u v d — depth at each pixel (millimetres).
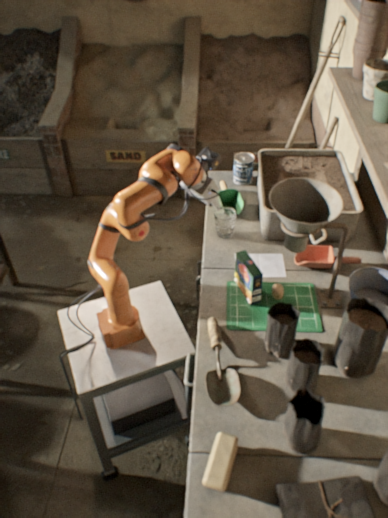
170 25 3518
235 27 3508
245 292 1536
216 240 1785
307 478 1111
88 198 3446
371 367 1283
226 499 1077
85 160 3274
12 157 3284
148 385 1865
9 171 3362
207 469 1087
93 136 3222
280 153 2031
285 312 1355
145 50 3569
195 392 1286
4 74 3448
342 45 2518
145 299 1776
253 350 1391
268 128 3280
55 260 2929
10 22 3549
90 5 3449
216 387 1285
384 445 1170
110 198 3445
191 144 3123
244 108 3357
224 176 2134
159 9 3448
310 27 3485
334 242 1769
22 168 3340
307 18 3445
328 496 1064
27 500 1853
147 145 3175
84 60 3560
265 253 1725
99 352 1592
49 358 2367
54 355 2380
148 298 1780
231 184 2082
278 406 1253
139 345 1612
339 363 1311
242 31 3524
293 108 3347
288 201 1367
